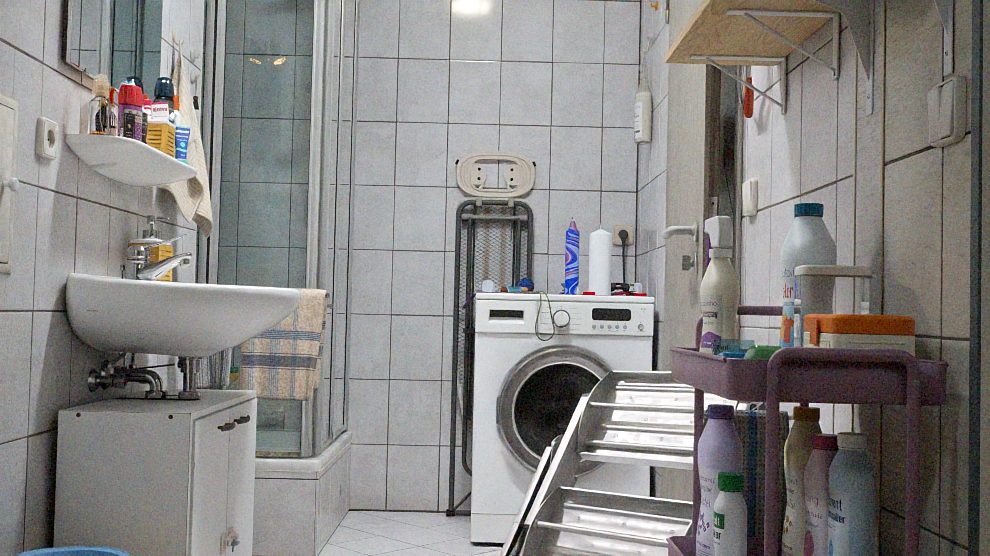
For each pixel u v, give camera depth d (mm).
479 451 3463
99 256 2451
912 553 1237
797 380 1257
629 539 2054
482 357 3474
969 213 1267
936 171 1363
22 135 2032
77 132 2303
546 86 4099
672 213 3074
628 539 2056
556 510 2279
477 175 4060
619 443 2303
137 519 2176
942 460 1325
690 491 2533
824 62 1755
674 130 3068
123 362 2529
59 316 2229
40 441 2149
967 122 1278
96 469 2178
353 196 4043
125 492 2177
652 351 3628
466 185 4062
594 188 4087
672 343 2999
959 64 1304
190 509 2196
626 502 2179
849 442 1385
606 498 2217
